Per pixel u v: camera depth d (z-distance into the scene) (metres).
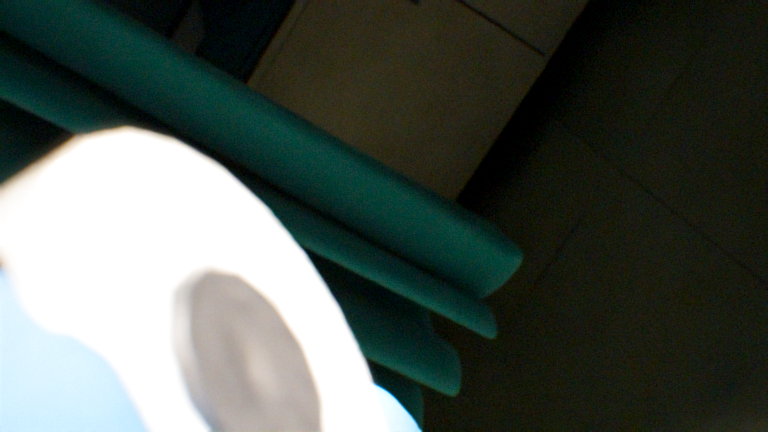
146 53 1.418
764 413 1.578
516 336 2.176
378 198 1.587
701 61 2.070
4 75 1.354
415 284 1.605
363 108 2.266
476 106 2.326
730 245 1.787
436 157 2.347
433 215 1.617
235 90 1.468
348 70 2.228
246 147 1.526
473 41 2.270
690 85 2.066
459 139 2.344
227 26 2.181
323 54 2.203
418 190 1.610
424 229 1.628
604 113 2.267
